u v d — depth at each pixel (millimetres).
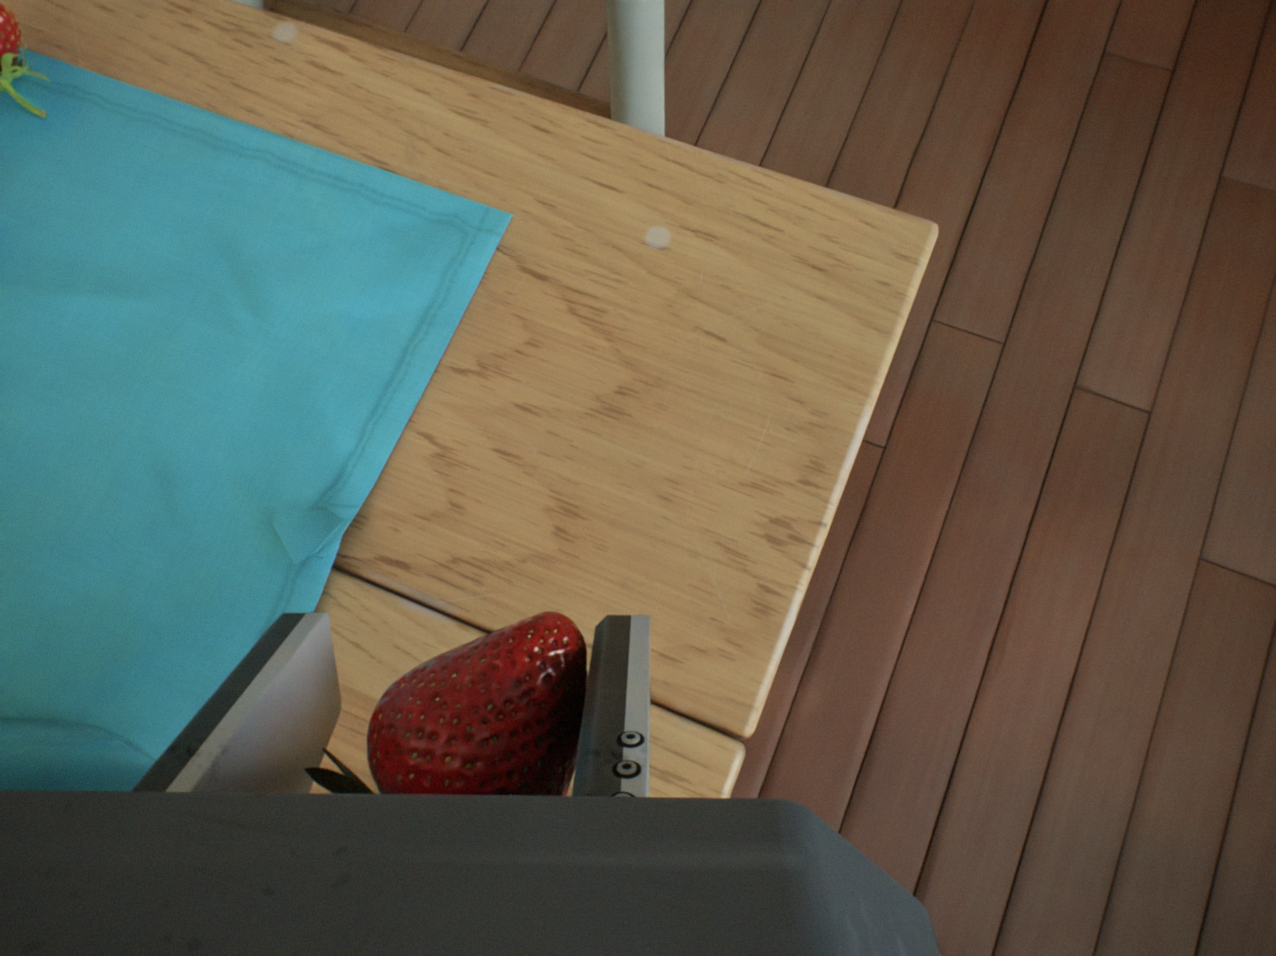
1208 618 977
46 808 96
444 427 278
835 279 282
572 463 272
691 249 289
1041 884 919
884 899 96
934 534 1020
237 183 305
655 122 629
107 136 314
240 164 307
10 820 95
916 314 1093
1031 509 1021
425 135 307
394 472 275
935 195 1134
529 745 145
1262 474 1014
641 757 121
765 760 968
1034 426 1046
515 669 146
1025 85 1168
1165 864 916
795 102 1184
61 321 295
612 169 298
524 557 265
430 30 1253
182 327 292
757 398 274
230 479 276
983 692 972
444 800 97
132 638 265
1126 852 921
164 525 274
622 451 272
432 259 293
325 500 270
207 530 272
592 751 122
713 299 283
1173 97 1149
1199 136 1132
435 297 289
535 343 283
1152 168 1125
